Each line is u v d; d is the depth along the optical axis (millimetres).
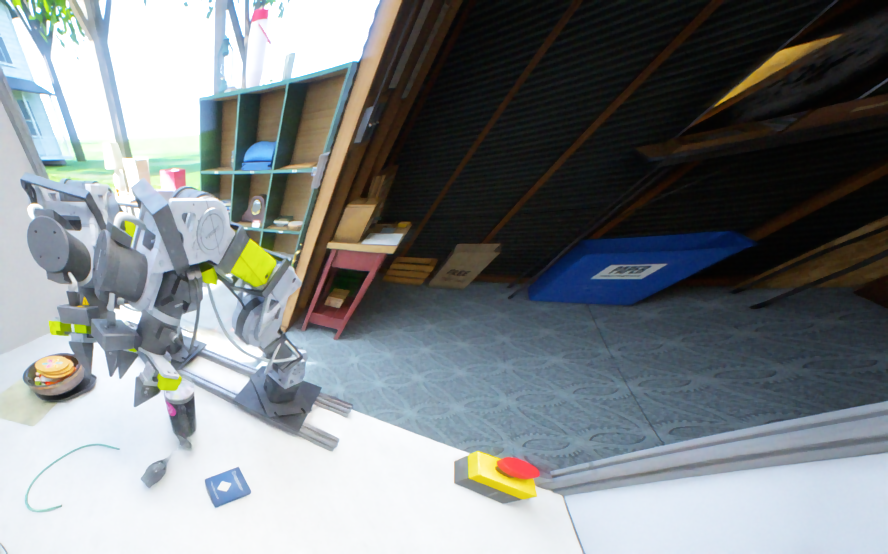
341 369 1916
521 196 2423
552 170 2255
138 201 261
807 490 350
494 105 2270
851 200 2054
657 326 2023
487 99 2272
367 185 2472
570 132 2203
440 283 2719
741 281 2252
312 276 2312
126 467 566
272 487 517
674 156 1824
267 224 2825
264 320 365
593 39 2034
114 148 3508
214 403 696
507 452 1383
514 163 2353
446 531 455
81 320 313
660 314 2114
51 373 694
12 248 814
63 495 528
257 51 2177
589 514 457
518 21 2101
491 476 468
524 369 1808
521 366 1831
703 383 1654
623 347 1898
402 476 525
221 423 644
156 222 208
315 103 2336
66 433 645
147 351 315
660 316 2098
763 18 1880
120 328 283
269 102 2501
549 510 480
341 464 548
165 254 229
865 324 1893
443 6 1613
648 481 427
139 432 636
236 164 2622
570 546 445
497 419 1530
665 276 2089
